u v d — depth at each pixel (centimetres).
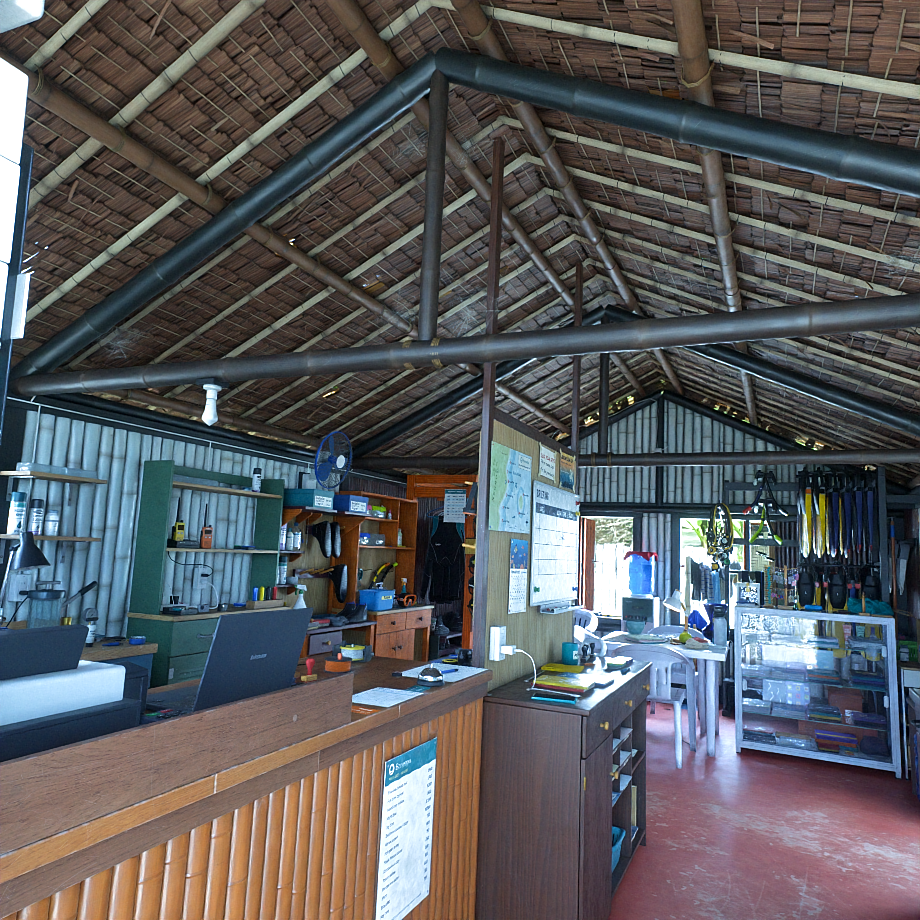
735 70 211.0
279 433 503.1
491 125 314.5
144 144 261.0
